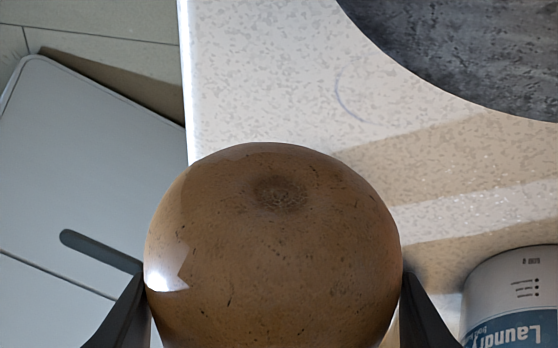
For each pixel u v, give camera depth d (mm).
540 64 164
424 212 479
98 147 1652
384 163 452
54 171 1579
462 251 503
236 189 183
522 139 422
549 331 450
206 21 393
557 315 455
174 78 1694
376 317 184
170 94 1732
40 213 1528
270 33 392
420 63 170
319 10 377
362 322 182
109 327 184
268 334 176
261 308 173
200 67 416
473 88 173
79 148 1629
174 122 1798
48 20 1621
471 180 452
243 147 195
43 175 1564
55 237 1523
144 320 201
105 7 1574
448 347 176
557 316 454
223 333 178
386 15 162
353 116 427
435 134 428
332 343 180
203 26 395
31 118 1602
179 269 179
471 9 156
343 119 430
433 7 158
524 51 162
